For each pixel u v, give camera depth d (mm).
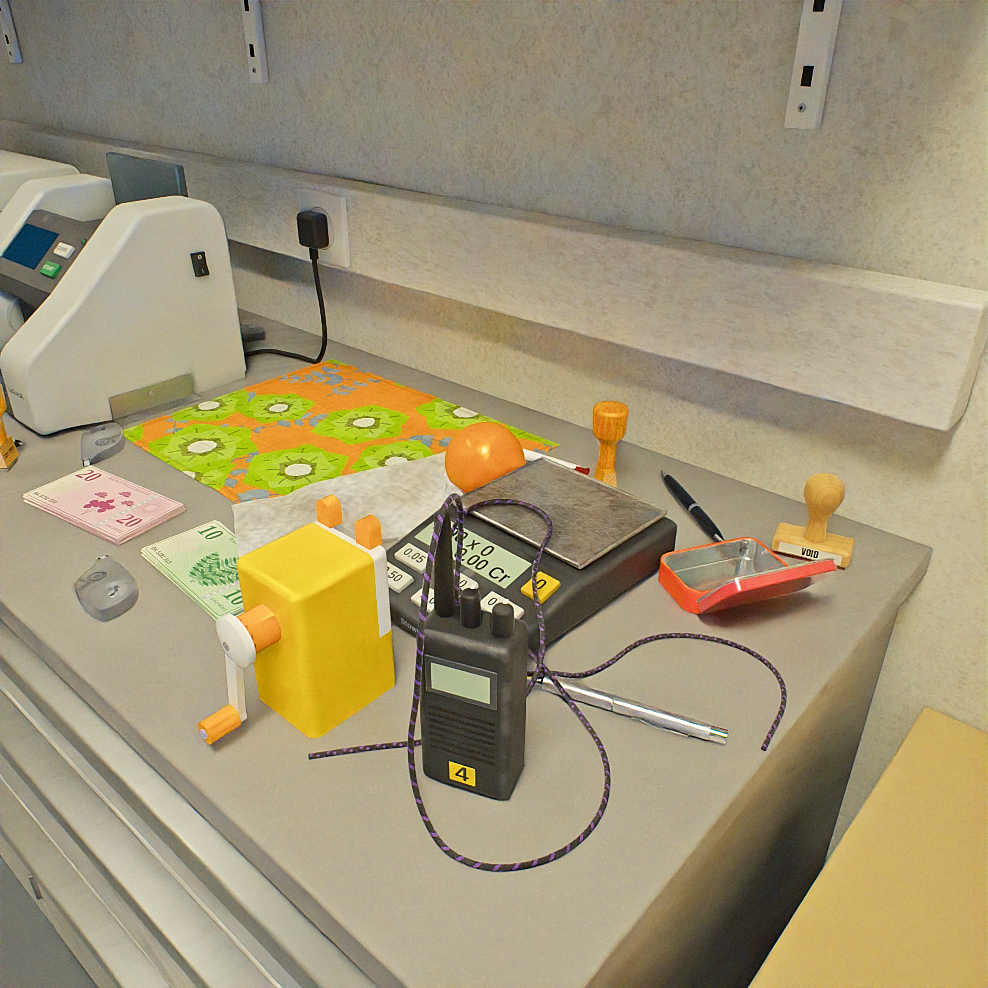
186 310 982
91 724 597
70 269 922
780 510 789
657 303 778
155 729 547
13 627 669
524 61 831
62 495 794
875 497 757
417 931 427
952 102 610
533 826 482
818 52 643
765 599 669
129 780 554
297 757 526
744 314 725
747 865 650
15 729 826
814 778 740
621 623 643
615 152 802
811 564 608
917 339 640
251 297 1300
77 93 1421
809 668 599
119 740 584
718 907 622
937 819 682
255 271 1267
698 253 735
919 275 667
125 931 912
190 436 921
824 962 579
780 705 563
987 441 678
